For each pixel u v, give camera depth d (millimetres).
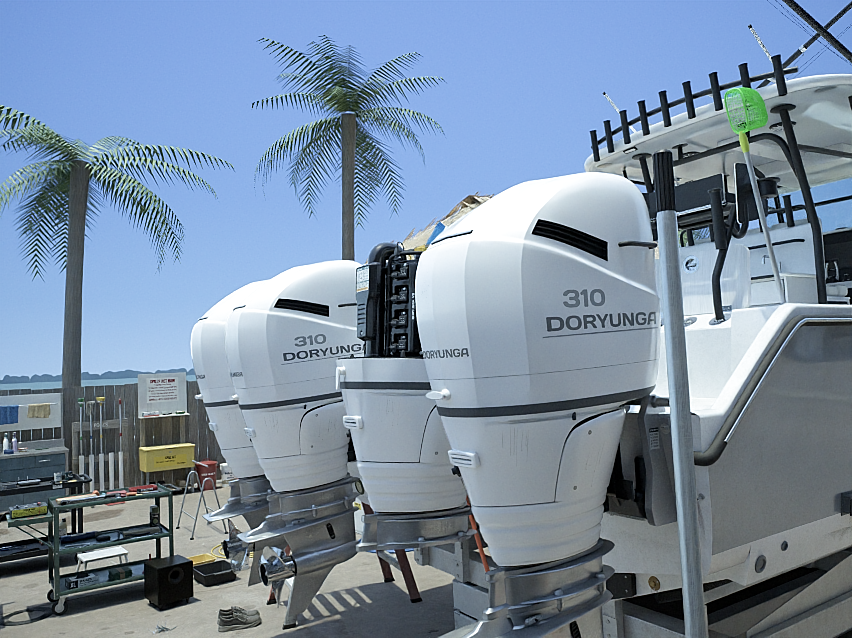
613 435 2234
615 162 6151
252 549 4520
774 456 2635
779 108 4907
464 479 2203
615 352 2221
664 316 766
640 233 2377
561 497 2161
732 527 2476
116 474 10957
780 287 2963
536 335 2051
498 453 2112
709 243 5827
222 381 4352
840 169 6254
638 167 6304
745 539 2535
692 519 742
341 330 3931
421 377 2704
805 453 2772
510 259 2050
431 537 2888
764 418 2587
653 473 2426
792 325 2673
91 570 6132
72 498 5858
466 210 11821
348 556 4089
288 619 5062
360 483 4611
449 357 2128
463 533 2960
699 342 3234
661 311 3621
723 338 3131
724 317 3233
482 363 2069
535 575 2249
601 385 2178
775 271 2953
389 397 2697
